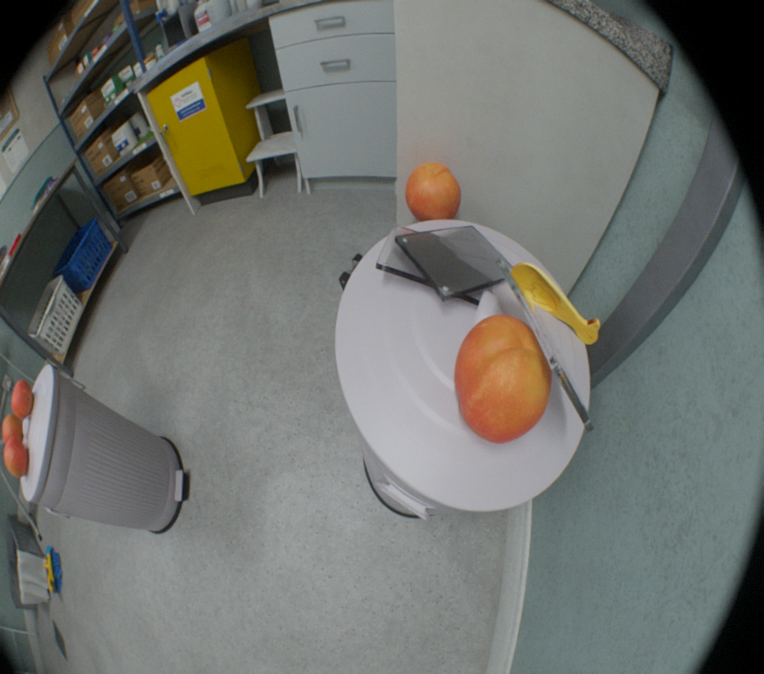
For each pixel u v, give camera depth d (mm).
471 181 347
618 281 299
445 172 308
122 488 510
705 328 103
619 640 141
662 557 128
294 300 1027
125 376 999
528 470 205
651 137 125
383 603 621
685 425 139
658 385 204
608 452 313
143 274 1278
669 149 95
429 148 321
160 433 870
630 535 211
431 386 236
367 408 244
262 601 640
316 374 899
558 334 243
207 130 976
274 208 1291
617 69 91
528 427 165
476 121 267
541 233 376
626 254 268
